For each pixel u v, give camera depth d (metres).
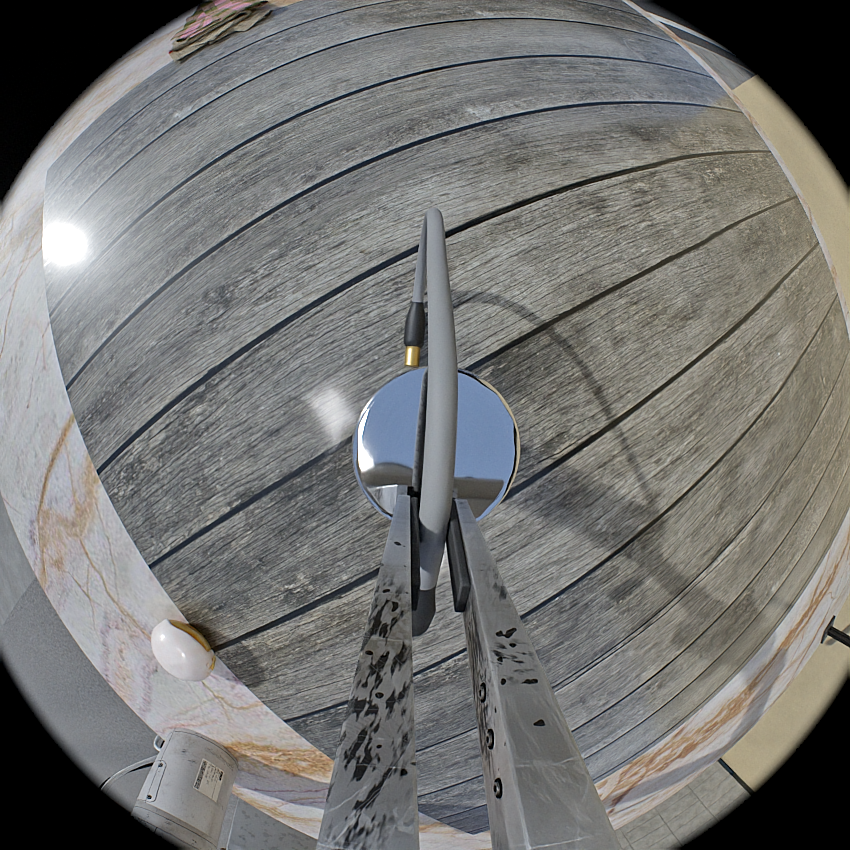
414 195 0.241
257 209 0.228
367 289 0.244
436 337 0.097
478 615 0.061
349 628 0.263
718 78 0.261
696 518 0.291
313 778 0.279
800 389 0.304
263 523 0.249
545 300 0.258
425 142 0.237
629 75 0.246
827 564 0.366
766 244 0.283
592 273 0.260
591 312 0.262
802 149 0.247
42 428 0.218
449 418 0.088
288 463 0.248
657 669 0.308
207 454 0.241
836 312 0.316
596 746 0.313
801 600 0.357
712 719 0.355
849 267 0.313
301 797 0.281
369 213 0.239
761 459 0.299
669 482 0.283
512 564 0.272
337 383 0.247
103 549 0.236
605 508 0.277
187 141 0.210
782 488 0.310
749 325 0.284
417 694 0.275
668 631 0.302
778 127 0.267
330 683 0.266
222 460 0.242
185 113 0.204
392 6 0.209
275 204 0.230
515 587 0.274
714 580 0.305
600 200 0.255
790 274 0.291
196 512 0.243
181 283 0.227
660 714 0.322
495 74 0.234
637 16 0.232
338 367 0.246
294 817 0.286
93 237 0.207
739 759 1.353
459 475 0.106
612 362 0.267
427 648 0.271
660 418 0.277
